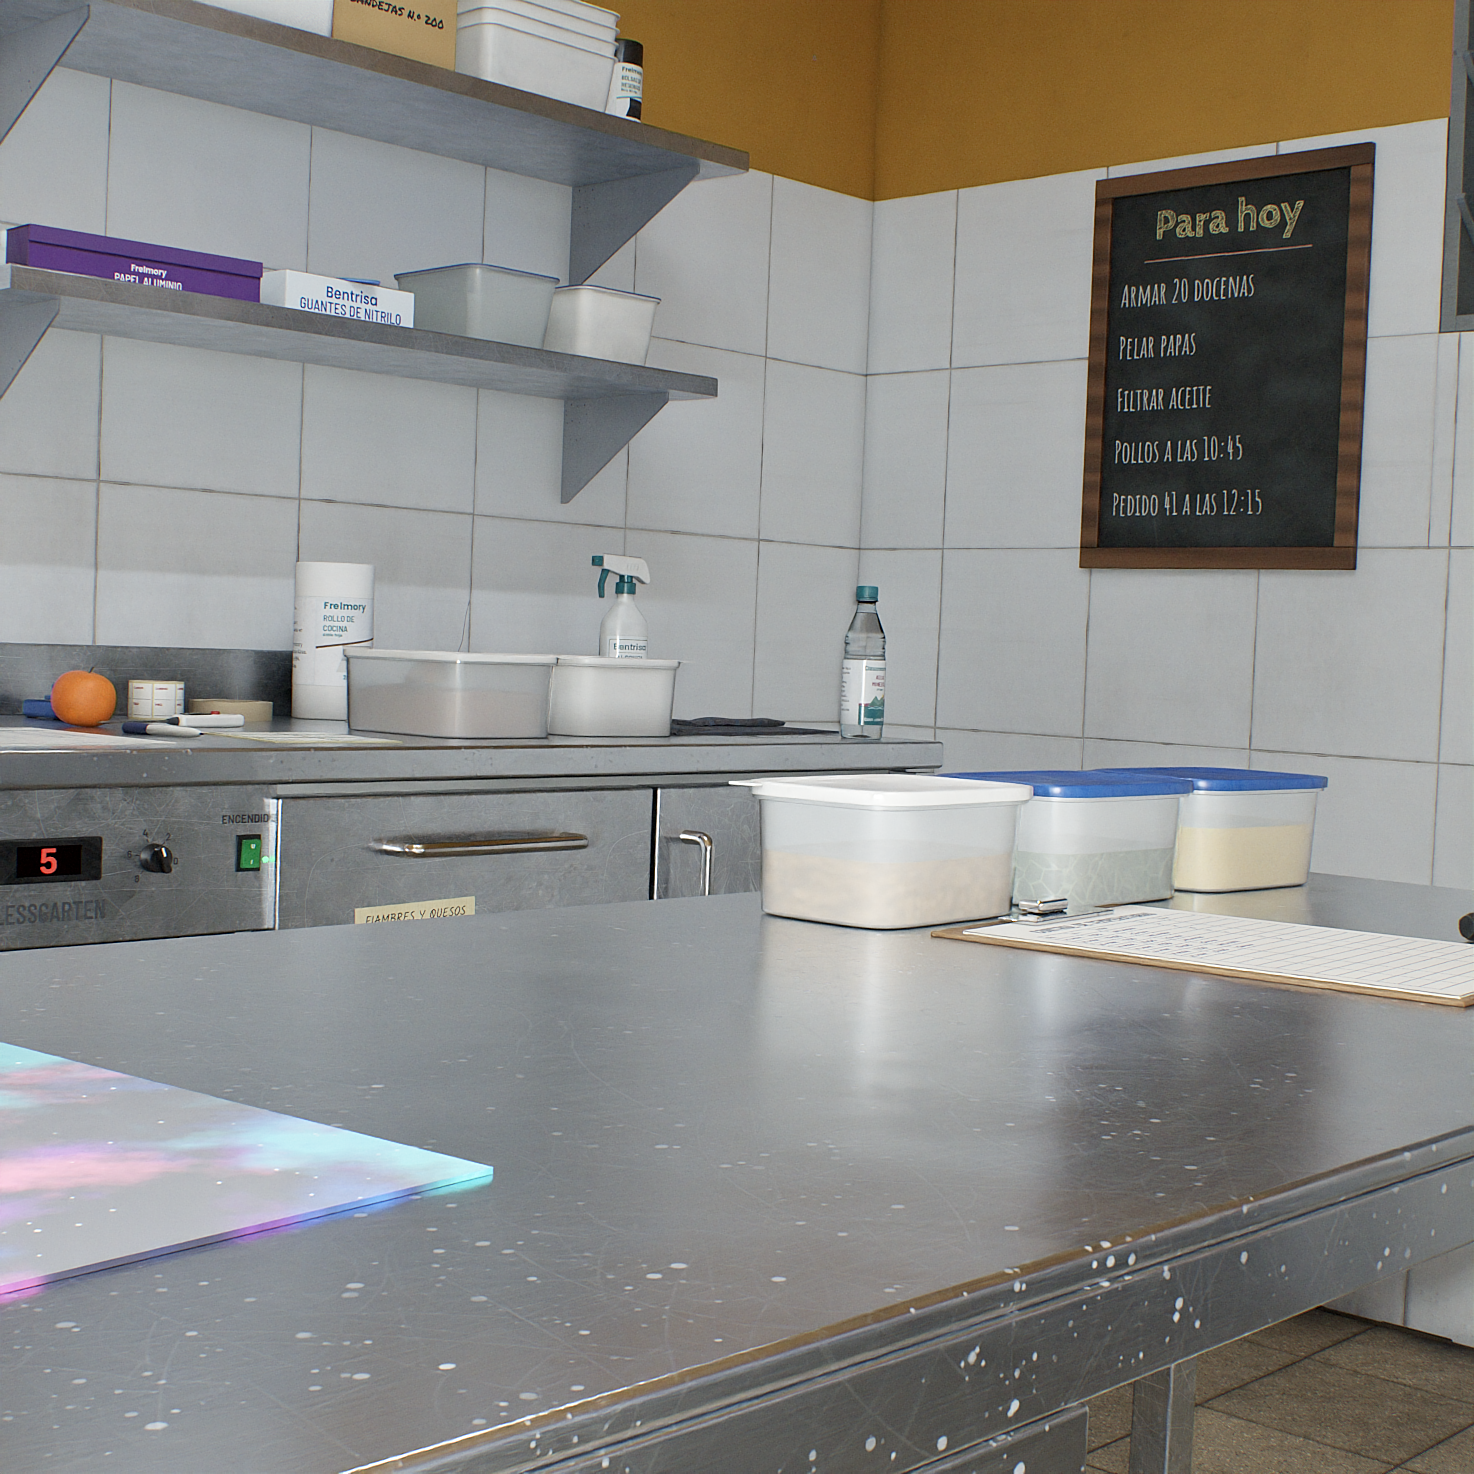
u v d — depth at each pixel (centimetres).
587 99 317.4
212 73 283.2
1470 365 319.7
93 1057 81.1
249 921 227.8
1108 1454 273.3
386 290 298.2
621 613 339.5
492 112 299.7
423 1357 48.9
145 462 295.1
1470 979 112.9
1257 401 344.3
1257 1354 315.3
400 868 240.0
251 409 306.9
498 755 248.8
